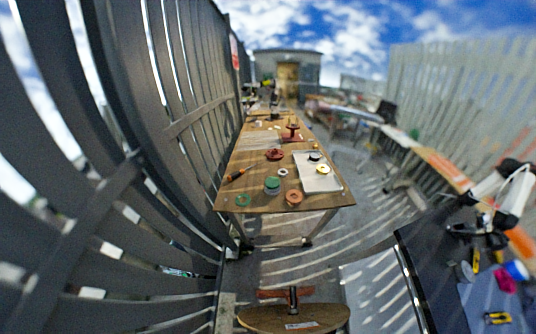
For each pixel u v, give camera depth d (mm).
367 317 236
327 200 464
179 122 426
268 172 641
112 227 154
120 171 187
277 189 500
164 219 351
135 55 130
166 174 318
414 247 171
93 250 88
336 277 659
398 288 276
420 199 892
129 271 153
